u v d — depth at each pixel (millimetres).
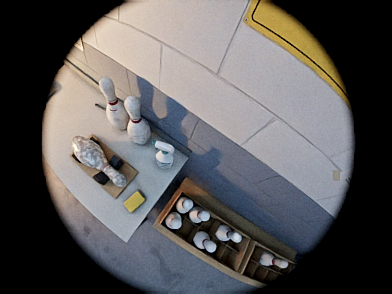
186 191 1228
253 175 650
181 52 385
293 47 234
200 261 1314
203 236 921
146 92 636
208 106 486
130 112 551
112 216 642
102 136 797
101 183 644
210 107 485
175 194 1195
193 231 1051
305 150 390
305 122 332
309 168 428
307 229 751
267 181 622
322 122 304
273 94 331
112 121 708
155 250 1266
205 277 1252
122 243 1218
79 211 1224
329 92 251
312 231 735
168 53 410
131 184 731
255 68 311
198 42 336
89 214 1243
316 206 545
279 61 271
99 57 632
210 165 831
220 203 1256
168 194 1531
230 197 1054
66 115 787
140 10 338
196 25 306
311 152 382
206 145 687
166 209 1126
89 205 632
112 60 592
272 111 366
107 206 655
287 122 363
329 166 374
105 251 1141
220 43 311
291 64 261
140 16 354
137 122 631
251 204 929
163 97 593
